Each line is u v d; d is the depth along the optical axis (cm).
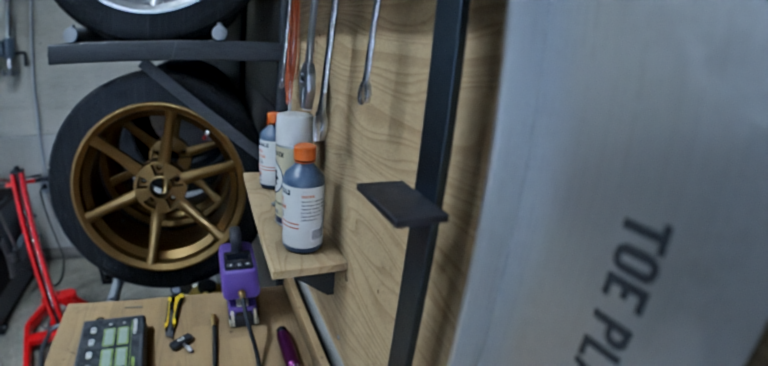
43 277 147.7
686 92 11.3
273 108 130.7
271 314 94.5
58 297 181.2
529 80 18.0
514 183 19.7
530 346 19.5
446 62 24.7
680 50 11.3
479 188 28.4
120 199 101.0
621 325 14.2
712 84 10.3
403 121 39.1
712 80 10.3
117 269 103.5
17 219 189.3
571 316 16.9
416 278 30.1
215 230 114.2
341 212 59.2
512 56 17.1
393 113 41.0
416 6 35.0
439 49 25.3
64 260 223.9
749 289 9.1
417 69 35.8
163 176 104.8
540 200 18.9
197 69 132.5
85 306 83.6
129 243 107.0
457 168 30.9
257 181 87.3
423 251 28.9
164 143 101.3
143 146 195.5
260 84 164.4
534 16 17.0
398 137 40.3
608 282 14.9
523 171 19.7
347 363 61.2
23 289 190.5
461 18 22.9
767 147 8.6
